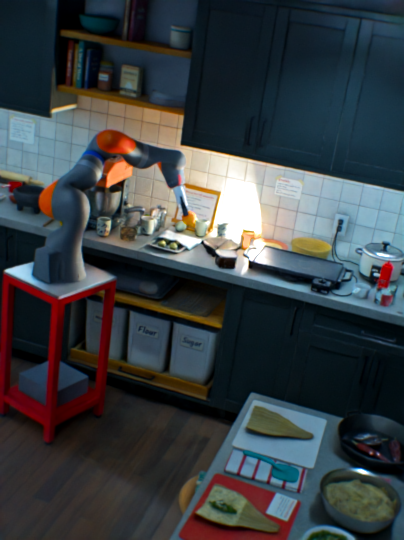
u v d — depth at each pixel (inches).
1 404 151.61
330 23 140.02
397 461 90.70
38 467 139.30
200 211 169.79
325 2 151.37
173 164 153.24
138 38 160.40
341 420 95.16
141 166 151.22
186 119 154.51
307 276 147.47
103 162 145.73
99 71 164.08
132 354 167.04
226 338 153.83
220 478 84.11
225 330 153.32
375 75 140.74
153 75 167.25
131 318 163.84
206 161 169.38
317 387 151.30
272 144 150.92
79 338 173.98
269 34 144.04
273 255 155.73
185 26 161.61
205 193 169.58
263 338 151.55
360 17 137.68
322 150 147.95
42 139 180.36
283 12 141.97
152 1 162.09
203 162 169.68
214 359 164.66
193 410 165.05
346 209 163.02
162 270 153.42
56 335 136.86
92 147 145.99
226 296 166.92
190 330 160.17
